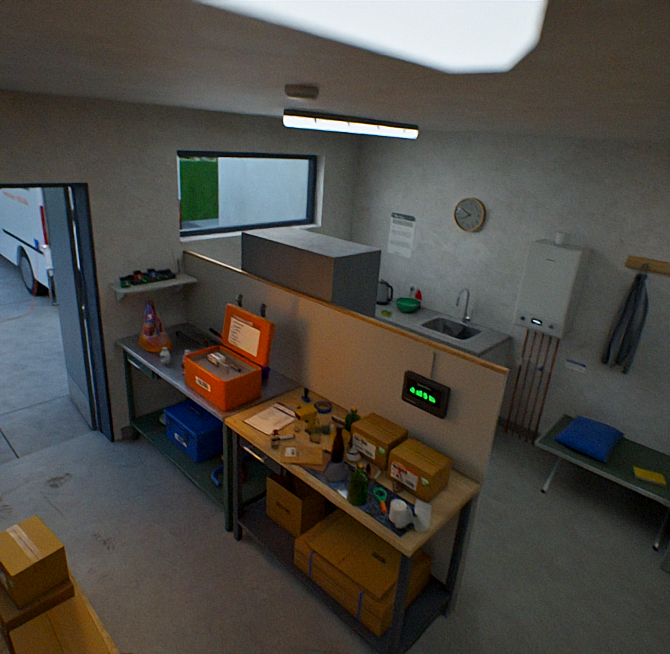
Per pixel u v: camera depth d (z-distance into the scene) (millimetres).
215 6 633
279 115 3712
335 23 282
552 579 2963
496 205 4170
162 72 1410
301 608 2664
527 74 985
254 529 2950
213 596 2695
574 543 3252
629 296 3477
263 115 3910
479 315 4506
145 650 2392
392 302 4983
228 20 706
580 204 3706
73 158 3136
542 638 2597
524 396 4362
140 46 985
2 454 3704
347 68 1089
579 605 2804
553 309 3733
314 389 3138
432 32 298
